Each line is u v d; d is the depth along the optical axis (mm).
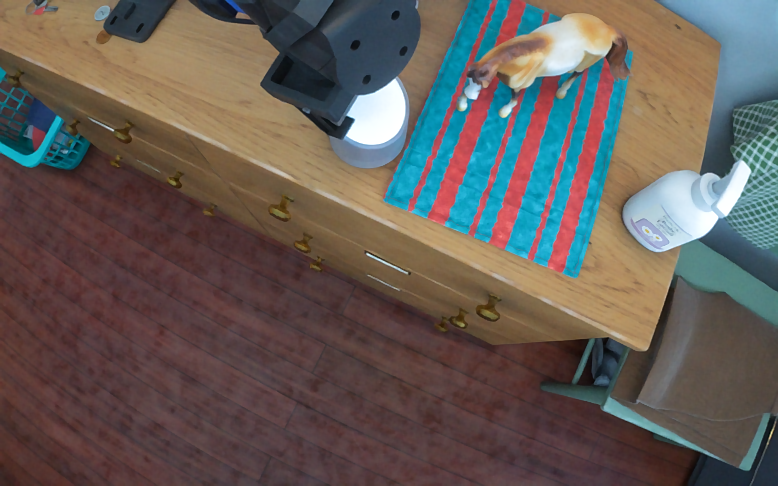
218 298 1350
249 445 1280
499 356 1335
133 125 716
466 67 562
